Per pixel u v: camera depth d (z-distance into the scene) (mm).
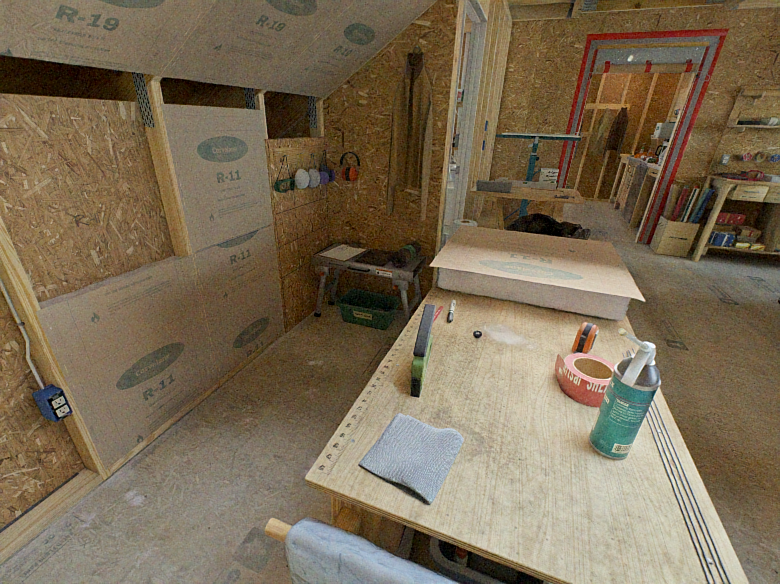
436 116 2187
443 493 574
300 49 1682
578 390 765
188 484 1446
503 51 4055
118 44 1116
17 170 1100
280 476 1491
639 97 6584
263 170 1991
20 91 1376
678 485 597
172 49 1251
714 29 3710
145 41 1165
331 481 588
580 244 1509
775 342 2570
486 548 502
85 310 1276
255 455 1579
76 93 1489
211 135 1633
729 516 1393
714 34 3724
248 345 2150
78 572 1158
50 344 1188
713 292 3339
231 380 2023
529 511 552
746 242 3965
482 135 3738
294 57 1715
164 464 1525
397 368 862
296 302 2526
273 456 1578
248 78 1682
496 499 568
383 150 2383
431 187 2366
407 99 2125
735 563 494
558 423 718
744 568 1228
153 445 1611
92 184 1296
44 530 1270
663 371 2220
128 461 1533
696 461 1620
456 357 910
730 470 1583
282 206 2183
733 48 3717
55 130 1168
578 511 554
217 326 1883
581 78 4249
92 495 1392
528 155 4763
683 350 2440
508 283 1163
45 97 1130
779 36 3574
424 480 572
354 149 2450
